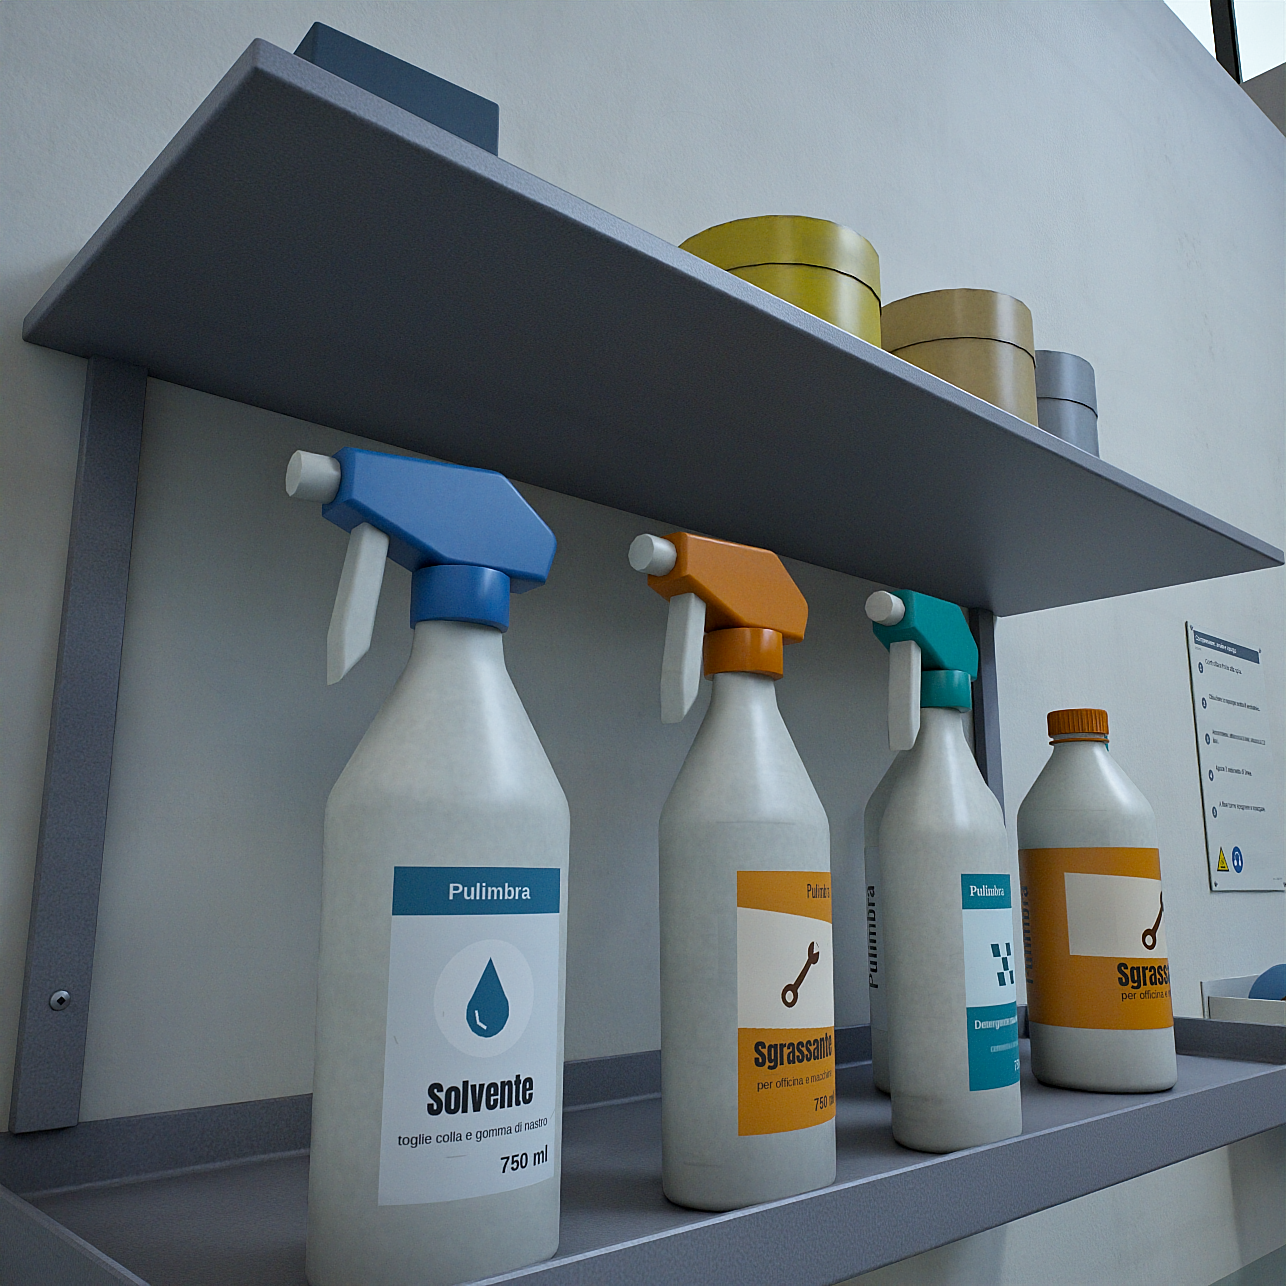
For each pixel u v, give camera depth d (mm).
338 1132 357
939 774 586
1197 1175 1142
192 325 499
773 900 471
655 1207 453
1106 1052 702
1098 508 739
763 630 509
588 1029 670
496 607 413
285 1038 550
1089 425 797
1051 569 881
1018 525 774
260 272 455
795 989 471
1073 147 1302
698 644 492
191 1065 520
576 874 681
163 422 554
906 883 568
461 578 407
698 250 601
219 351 523
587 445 634
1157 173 1461
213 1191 476
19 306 518
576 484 696
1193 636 1317
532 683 680
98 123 554
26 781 491
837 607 887
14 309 516
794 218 587
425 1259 351
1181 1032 876
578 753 695
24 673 497
